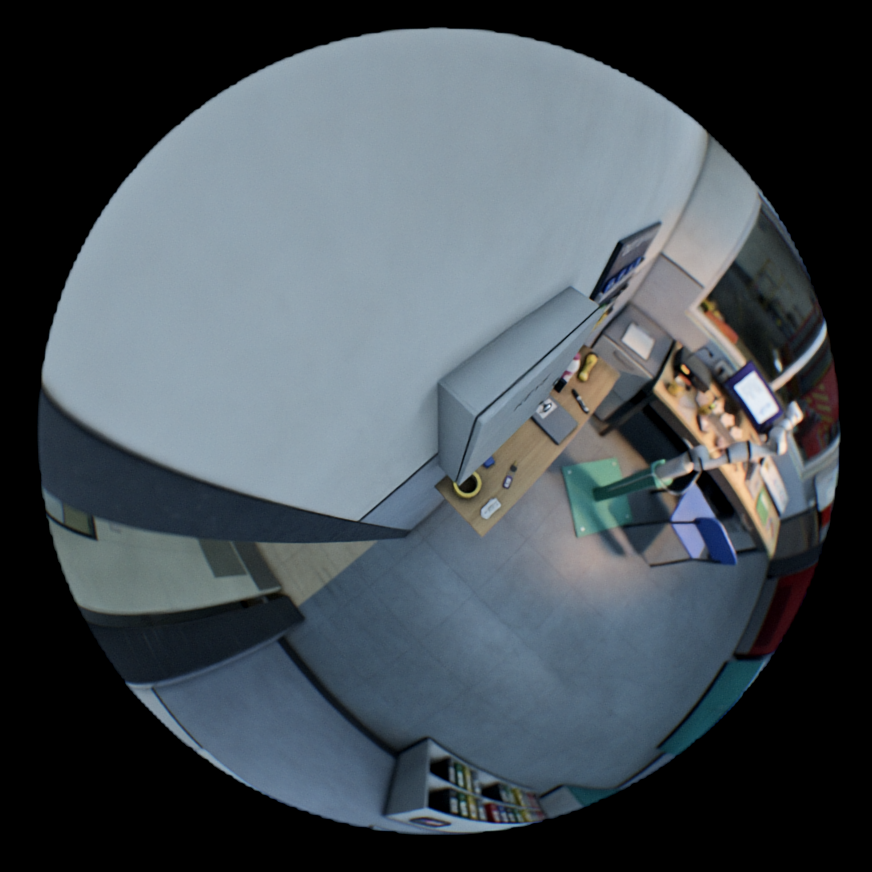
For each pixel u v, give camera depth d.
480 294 0.256
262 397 0.156
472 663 1.316
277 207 0.081
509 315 0.346
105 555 0.392
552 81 0.068
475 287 0.241
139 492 0.102
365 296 0.161
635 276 1.018
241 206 0.068
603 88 0.070
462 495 0.891
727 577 1.354
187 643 0.528
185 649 0.495
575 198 0.220
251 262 0.092
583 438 1.936
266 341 0.131
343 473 0.333
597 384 1.136
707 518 0.910
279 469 0.224
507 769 0.882
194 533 0.169
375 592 1.508
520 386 0.338
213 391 0.122
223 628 0.775
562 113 0.104
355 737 0.928
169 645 0.437
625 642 1.290
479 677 1.272
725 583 1.334
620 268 0.573
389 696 1.208
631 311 1.568
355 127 0.069
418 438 0.449
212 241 0.070
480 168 0.129
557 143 0.135
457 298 0.235
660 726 0.801
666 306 1.385
